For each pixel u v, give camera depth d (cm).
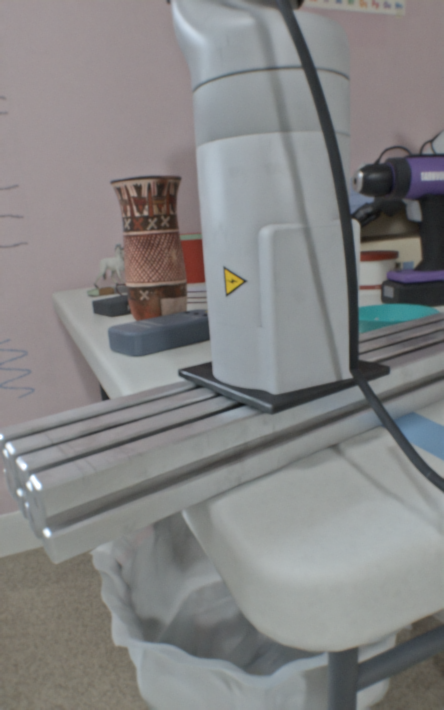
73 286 135.0
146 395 32.2
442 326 45.8
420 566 22.5
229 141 26.8
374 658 43.6
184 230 143.3
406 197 73.2
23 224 126.8
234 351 30.4
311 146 26.4
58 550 22.4
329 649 22.1
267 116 25.8
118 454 24.1
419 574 22.6
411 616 23.1
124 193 65.9
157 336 58.8
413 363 35.9
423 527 23.7
